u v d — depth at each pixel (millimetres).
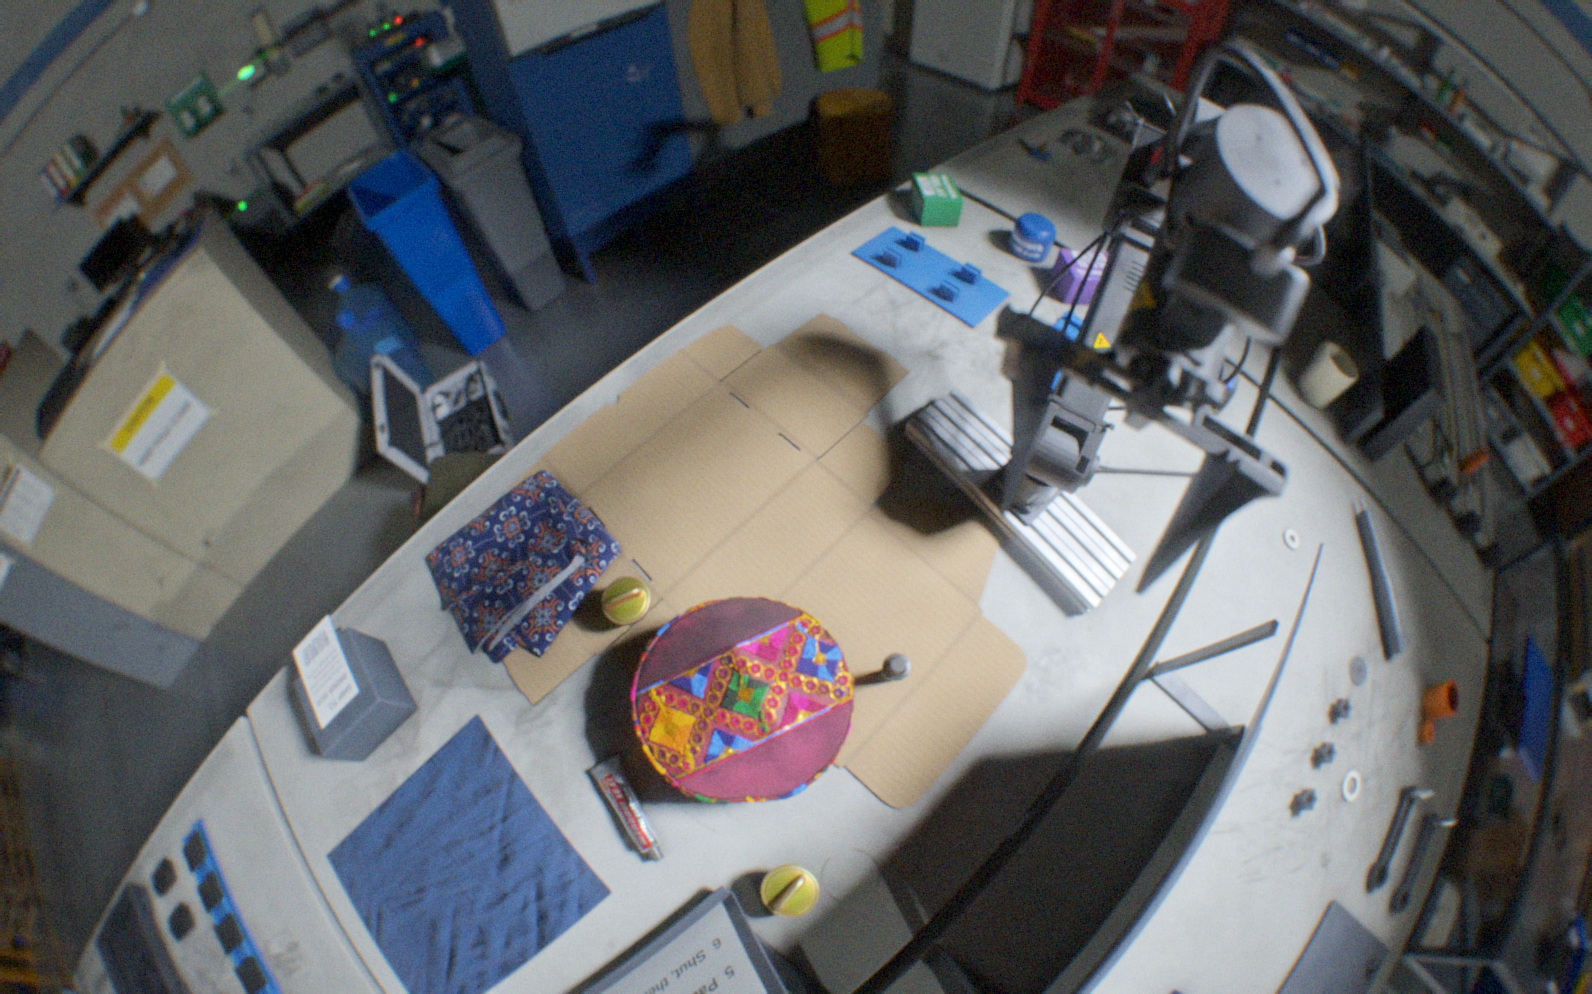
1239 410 676
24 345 477
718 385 705
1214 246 138
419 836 434
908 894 420
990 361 719
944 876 427
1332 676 473
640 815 448
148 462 909
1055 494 579
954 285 752
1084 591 529
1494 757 713
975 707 505
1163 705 490
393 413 1450
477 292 1731
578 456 659
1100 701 500
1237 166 146
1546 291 896
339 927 367
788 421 674
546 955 383
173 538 1083
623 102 1580
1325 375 627
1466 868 552
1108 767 465
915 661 531
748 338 743
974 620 549
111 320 735
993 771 475
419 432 1587
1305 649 497
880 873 433
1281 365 723
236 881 353
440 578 574
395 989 332
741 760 424
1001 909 405
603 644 546
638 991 344
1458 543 531
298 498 1508
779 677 453
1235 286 138
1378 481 605
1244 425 662
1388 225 967
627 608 525
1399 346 645
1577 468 994
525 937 390
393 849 422
